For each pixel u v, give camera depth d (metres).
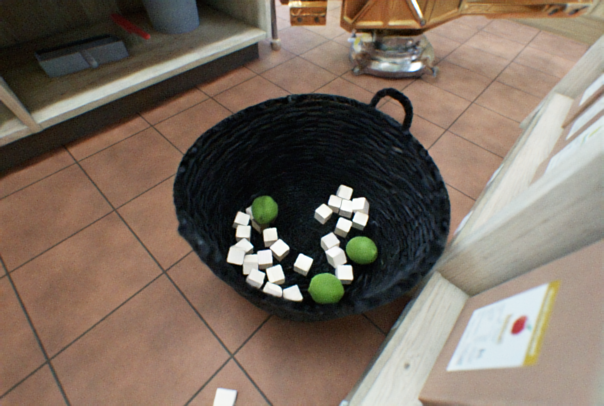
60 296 0.543
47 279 0.562
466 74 1.130
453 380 0.304
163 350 0.494
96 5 1.009
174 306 0.540
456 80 1.098
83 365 0.475
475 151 0.847
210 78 1.032
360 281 0.574
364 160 0.606
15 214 0.651
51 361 0.477
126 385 0.461
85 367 0.474
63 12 0.955
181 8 0.949
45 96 0.749
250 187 0.667
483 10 0.920
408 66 1.032
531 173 0.604
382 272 0.523
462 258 0.398
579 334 0.199
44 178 0.719
